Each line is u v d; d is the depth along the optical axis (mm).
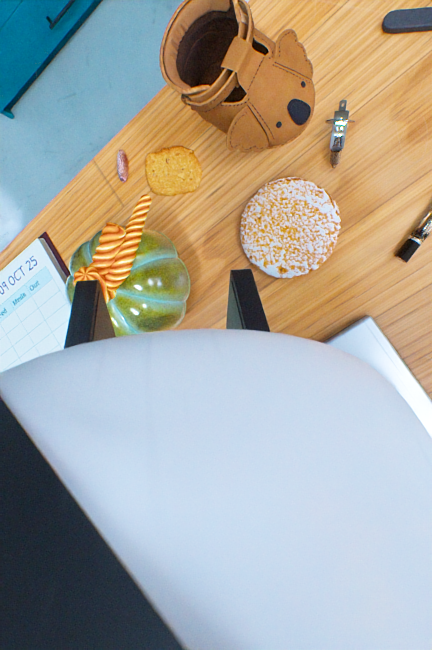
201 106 283
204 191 356
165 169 360
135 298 290
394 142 303
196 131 353
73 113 1445
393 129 303
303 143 325
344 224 321
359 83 307
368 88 306
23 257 414
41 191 1524
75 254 307
